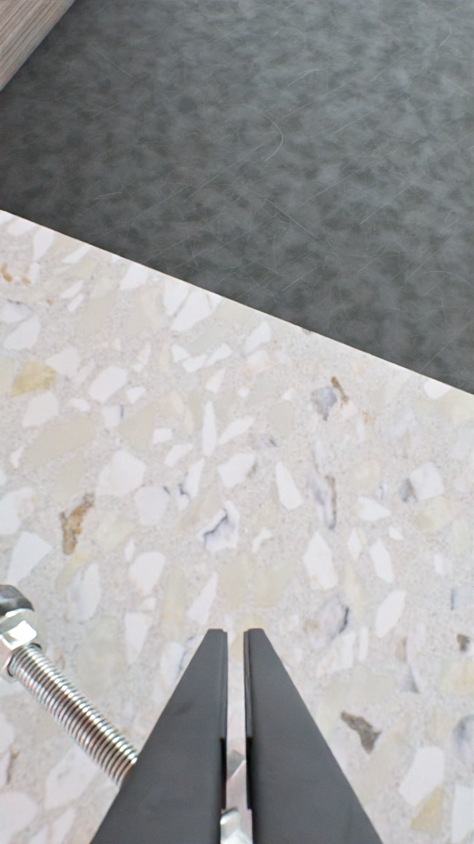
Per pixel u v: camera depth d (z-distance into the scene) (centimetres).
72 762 23.1
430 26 168.8
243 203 141.3
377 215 142.6
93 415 28.3
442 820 23.1
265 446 28.3
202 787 12.7
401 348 129.6
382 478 28.1
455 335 131.7
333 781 12.8
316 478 27.9
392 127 153.4
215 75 156.2
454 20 170.5
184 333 30.3
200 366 29.6
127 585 25.6
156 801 12.4
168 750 13.8
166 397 28.9
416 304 134.0
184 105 151.6
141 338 30.0
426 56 164.1
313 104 154.6
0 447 27.5
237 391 29.3
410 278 136.5
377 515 27.4
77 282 31.0
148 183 141.7
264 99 154.1
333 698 24.5
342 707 24.4
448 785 23.6
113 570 25.8
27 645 20.4
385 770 23.6
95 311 30.4
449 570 26.7
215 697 15.6
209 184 142.7
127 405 28.6
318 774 13.0
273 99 154.4
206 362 29.8
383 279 135.9
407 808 23.2
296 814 12.0
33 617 21.3
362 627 25.6
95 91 151.4
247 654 17.5
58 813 22.4
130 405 28.6
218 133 148.9
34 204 137.3
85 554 26.0
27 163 141.6
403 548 27.0
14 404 28.3
